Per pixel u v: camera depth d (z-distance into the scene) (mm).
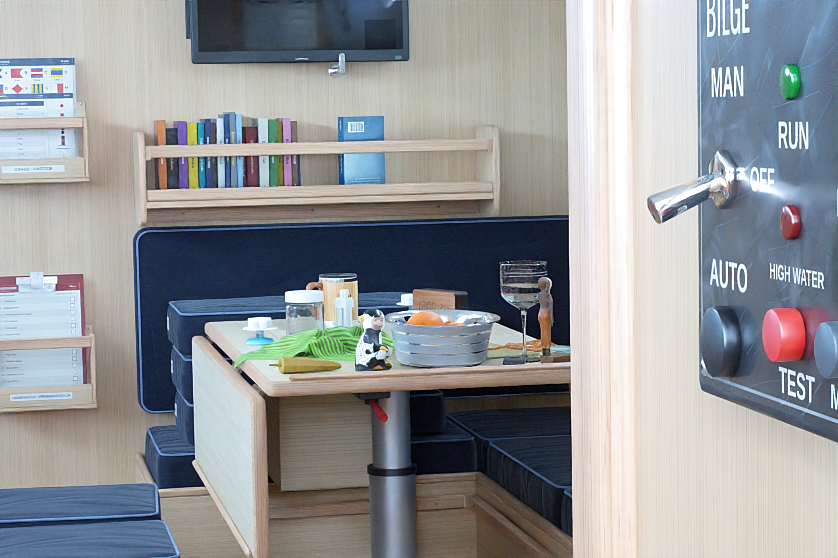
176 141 5125
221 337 4403
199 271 5199
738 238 621
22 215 5177
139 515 4074
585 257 779
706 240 649
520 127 5419
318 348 3979
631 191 765
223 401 4093
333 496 4823
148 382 5198
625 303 768
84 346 5128
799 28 569
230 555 4785
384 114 5343
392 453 4183
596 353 775
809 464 607
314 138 5311
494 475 4783
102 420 5259
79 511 4100
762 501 646
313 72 5297
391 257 5295
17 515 4073
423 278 5314
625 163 763
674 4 711
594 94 766
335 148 5135
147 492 4294
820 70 555
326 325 4516
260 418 3654
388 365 3769
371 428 4424
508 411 5271
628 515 775
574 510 807
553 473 4398
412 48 5344
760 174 602
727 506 677
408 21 5241
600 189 767
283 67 5280
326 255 5260
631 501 774
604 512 777
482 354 3820
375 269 5288
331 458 4412
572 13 785
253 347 4192
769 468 639
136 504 4156
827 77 551
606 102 763
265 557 3680
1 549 3752
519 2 5391
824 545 598
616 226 766
